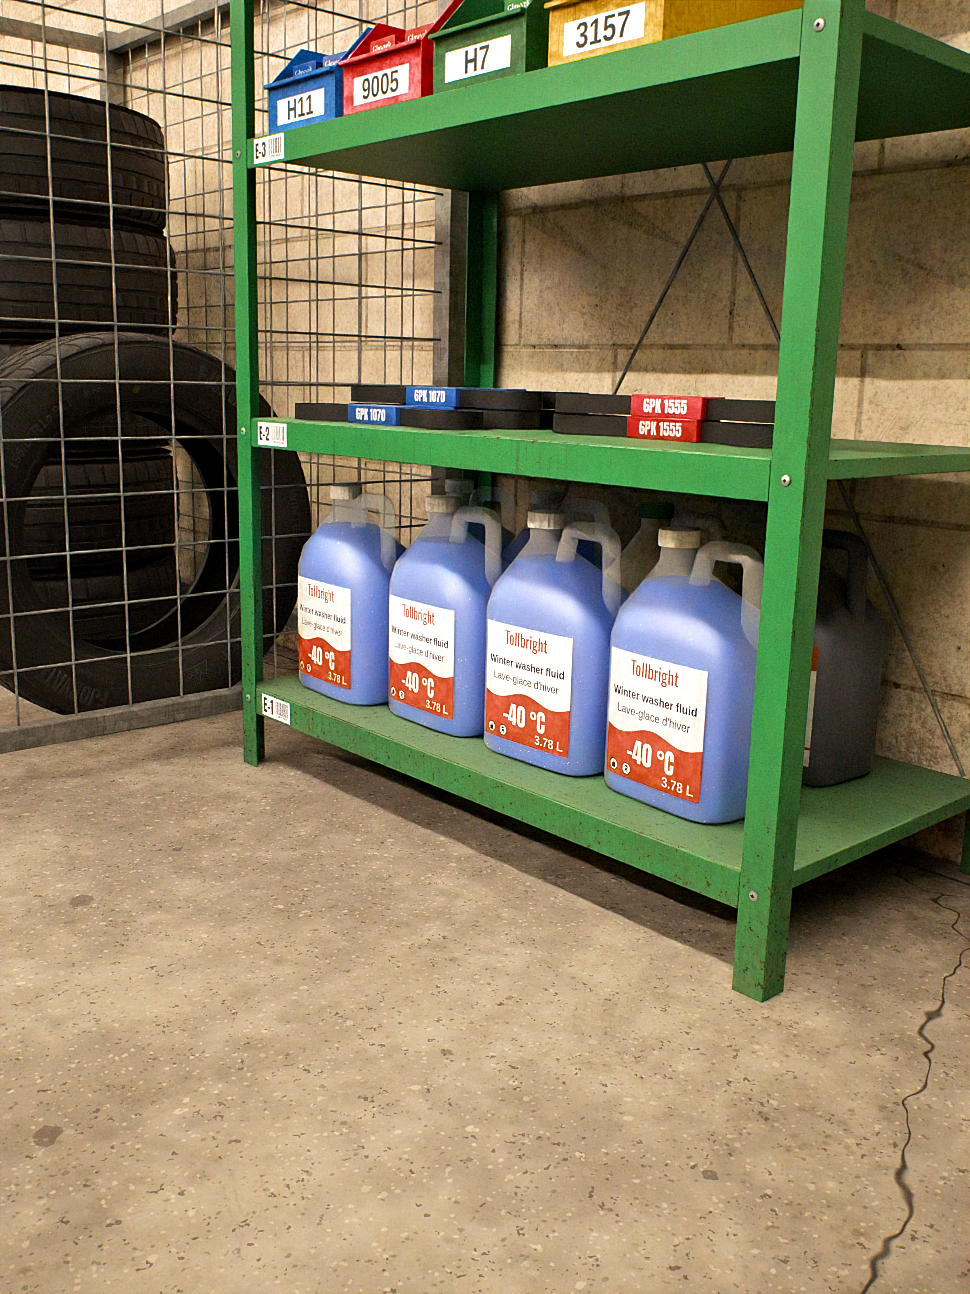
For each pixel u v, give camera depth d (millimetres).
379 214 2122
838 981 1171
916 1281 776
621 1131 928
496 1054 1030
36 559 2142
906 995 1147
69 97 2042
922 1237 817
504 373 1940
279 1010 1093
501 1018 1089
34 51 3063
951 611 1429
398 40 1412
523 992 1136
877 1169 889
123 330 2186
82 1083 972
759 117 1292
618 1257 793
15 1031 1045
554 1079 995
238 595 2034
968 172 1346
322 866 1416
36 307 2062
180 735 1910
